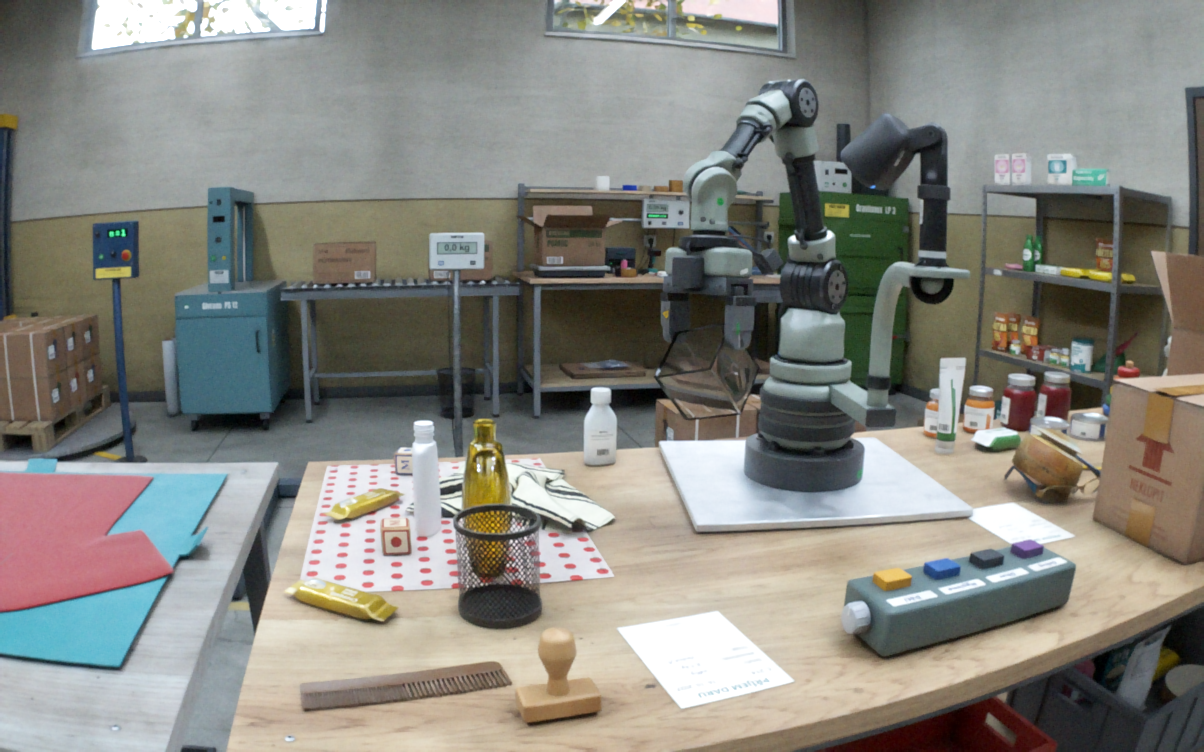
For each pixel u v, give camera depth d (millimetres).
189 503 969
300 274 5366
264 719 534
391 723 554
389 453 4268
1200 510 751
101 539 801
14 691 480
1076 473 1020
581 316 5931
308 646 658
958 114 5135
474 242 3524
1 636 546
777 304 6253
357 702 573
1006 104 4621
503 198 5652
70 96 4656
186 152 5000
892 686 609
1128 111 3583
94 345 4412
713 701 602
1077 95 3968
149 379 5171
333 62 5179
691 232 6042
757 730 560
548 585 823
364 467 1199
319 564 836
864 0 6109
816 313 1103
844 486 1093
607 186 5609
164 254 5072
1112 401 924
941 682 606
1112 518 911
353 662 640
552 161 5697
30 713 458
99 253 3540
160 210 5014
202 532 849
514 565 795
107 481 1003
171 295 5132
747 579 841
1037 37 4223
